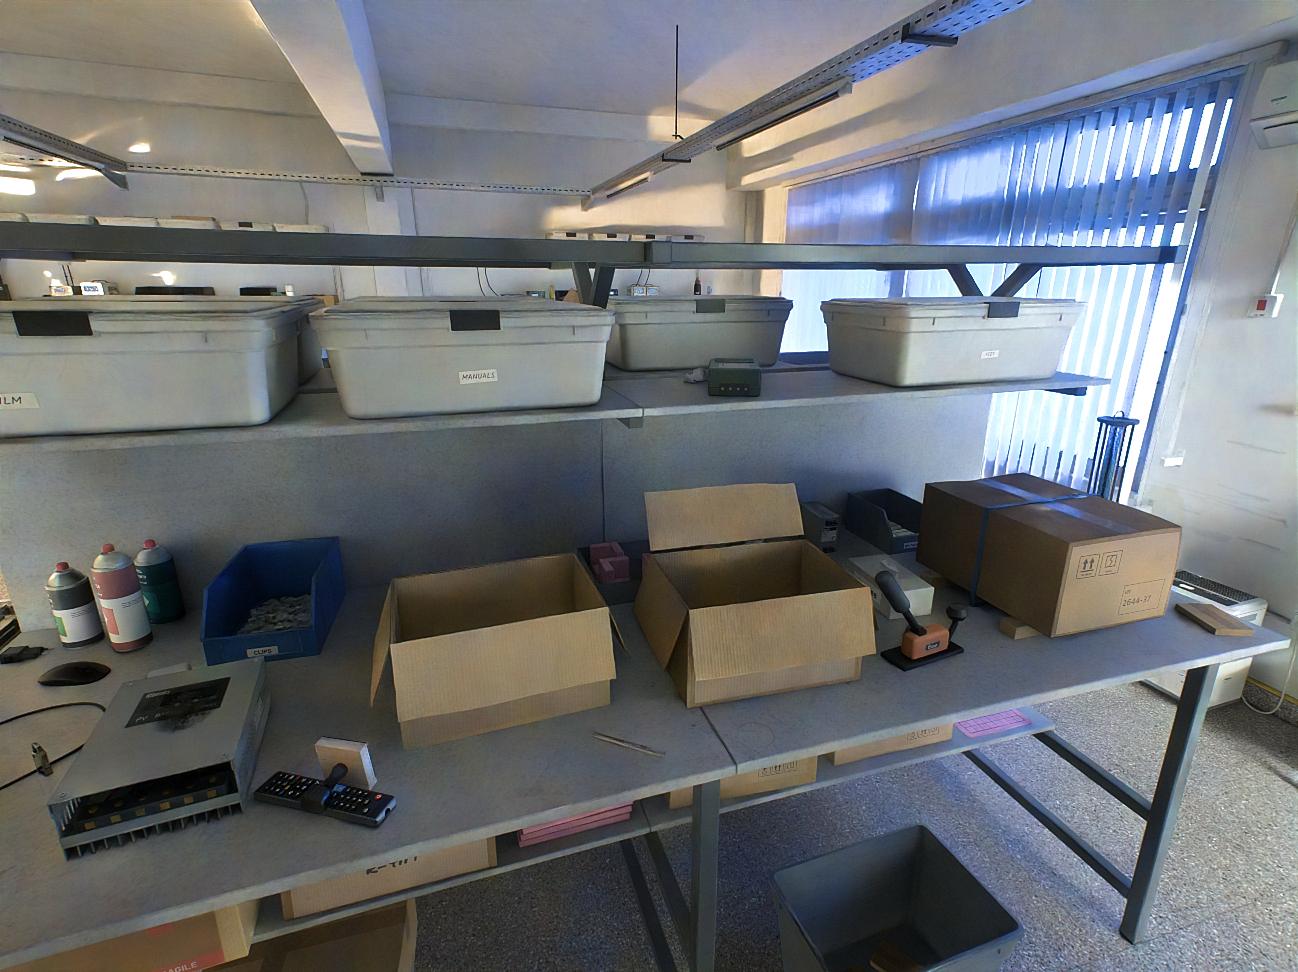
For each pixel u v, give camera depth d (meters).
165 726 1.027
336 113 3.397
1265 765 2.526
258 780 1.050
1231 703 2.829
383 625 1.201
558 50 4.295
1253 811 2.312
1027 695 1.262
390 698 1.247
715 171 6.415
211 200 5.262
